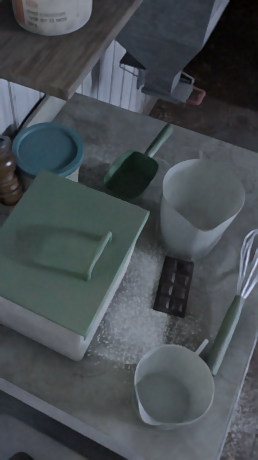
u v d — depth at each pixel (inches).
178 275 37.13
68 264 28.79
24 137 39.12
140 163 42.08
